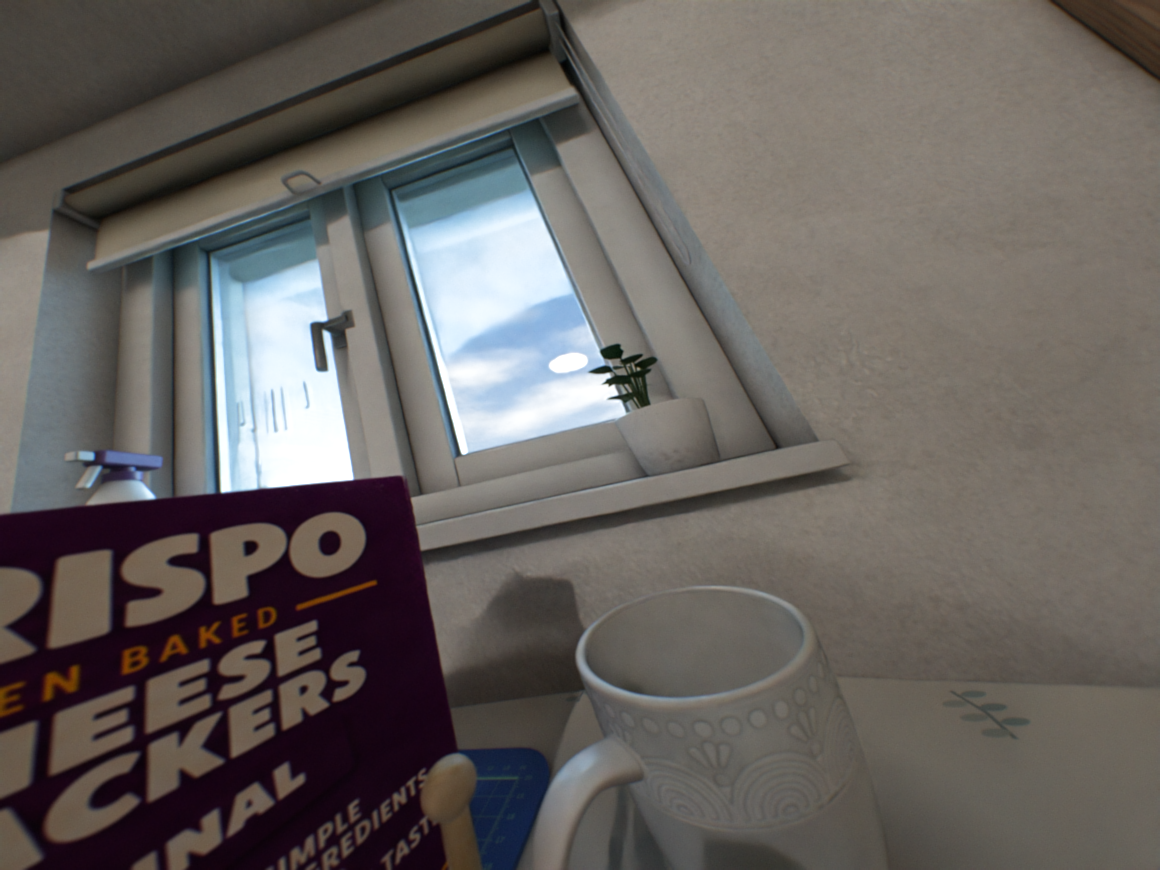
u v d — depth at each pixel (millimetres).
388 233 605
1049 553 250
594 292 503
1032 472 263
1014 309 292
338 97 541
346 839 96
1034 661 237
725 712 89
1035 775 126
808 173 358
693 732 90
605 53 453
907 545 266
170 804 80
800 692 93
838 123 366
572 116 551
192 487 549
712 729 89
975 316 297
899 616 257
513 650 299
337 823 96
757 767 86
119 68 587
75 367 554
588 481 406
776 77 394
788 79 391
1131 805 111
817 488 287
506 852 136
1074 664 234
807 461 266
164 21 547
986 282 302
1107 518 249
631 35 452
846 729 98
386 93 544
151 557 95
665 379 439
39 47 547
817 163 359
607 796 154
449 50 516
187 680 89
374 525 138
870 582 265
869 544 271
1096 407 266
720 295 366
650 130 409
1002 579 251
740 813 85
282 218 669
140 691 84
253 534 111
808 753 89
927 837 114
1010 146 327
